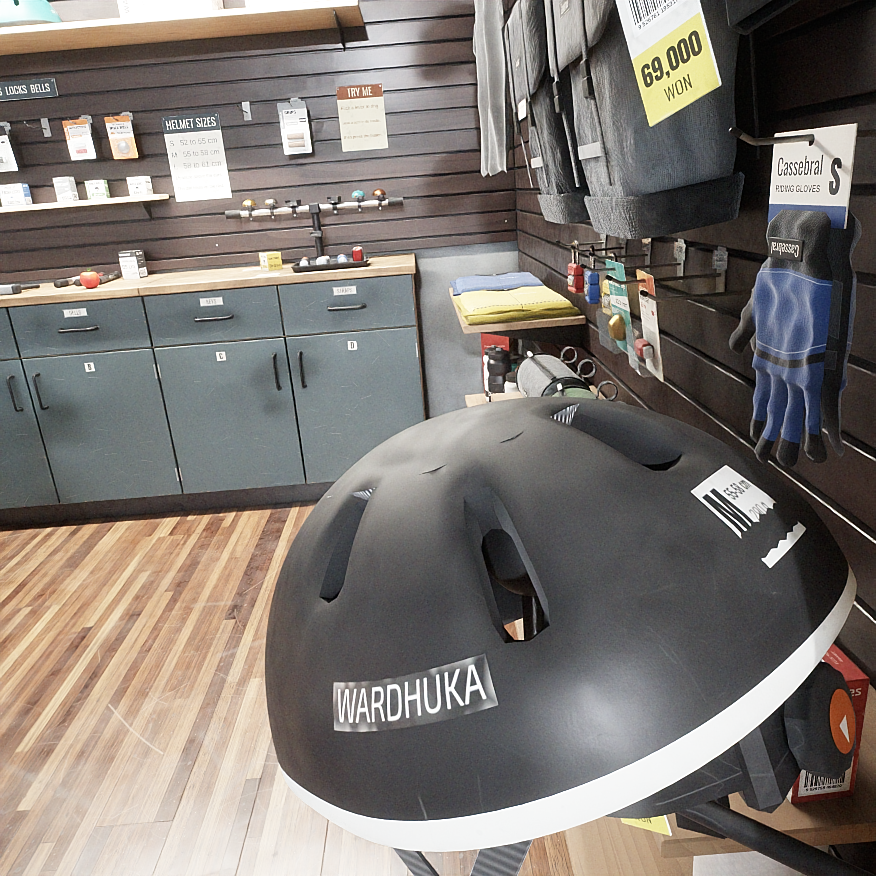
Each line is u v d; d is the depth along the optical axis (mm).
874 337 635
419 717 212
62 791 1466
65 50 2574
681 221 824
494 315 1737
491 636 208
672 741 189
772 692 197
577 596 203
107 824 1378
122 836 1348
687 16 266
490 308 1748
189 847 1314
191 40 2575
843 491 704
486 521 248
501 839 202
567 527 215
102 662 1878
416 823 216
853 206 650
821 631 211
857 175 641
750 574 208
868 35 610
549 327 1817
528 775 195
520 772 196
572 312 1748
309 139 2612
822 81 682
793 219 560
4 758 1569
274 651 289
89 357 2509
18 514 2758
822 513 746
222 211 2766
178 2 2301
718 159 797
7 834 1374
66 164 2697
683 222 825
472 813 204
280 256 2602
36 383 2501
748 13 243
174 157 2696
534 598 298
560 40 909
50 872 1286
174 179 2721
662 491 223
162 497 2752
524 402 276
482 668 204
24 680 1830
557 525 216
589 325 1723
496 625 214
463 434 265
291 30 2553
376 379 2563
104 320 2469
